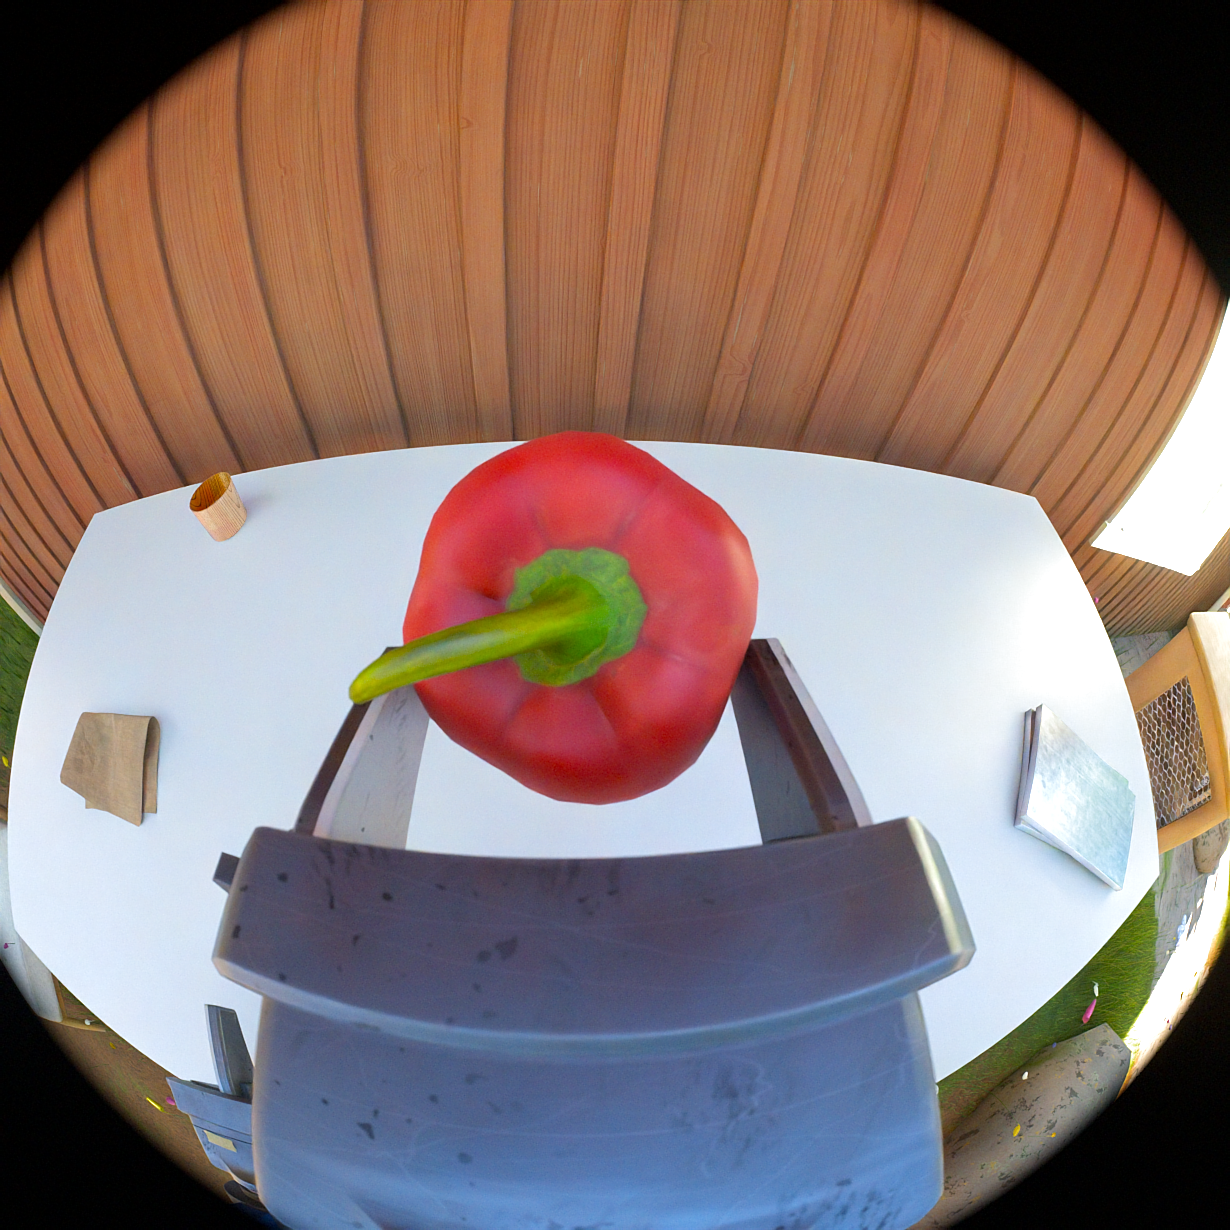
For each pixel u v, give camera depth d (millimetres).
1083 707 379
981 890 278
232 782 290
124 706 299
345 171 260
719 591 91
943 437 613
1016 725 365
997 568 481
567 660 97
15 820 166
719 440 627
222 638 355
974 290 375
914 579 452
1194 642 338
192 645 346
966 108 147
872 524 489
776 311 466
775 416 604
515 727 96
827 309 456
